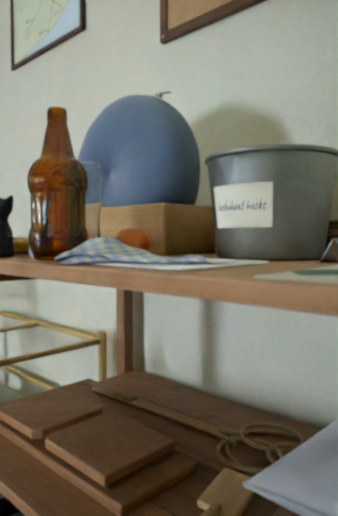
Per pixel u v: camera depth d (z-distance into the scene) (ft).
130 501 1.978
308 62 2.857
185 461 2.323
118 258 1.705
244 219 2.067
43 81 5.158
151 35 3.864
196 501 2.061
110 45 4.266
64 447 2.298
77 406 2.855
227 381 3.437
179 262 1.653
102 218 2.997
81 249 1.803
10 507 3.881
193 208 2.779
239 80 3.239
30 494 2.119
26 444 2.530
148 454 2.254
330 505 1.348
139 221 2.734
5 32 5.779
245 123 3.219
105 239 1.855
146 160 2.774
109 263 1.734
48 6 4.980
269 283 1.080
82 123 4.643
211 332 3.530
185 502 2.054
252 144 3.185
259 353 3.220
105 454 2.238
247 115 3.204
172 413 3.017
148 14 3.879
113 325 4.417
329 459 1.491
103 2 4.314
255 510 1.990
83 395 3.459
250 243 2.072
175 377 3.836
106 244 1.823
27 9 5.313
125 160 2.898
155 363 4.008
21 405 2.899
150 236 2.670
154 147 2.736
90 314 4.687
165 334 3.900
